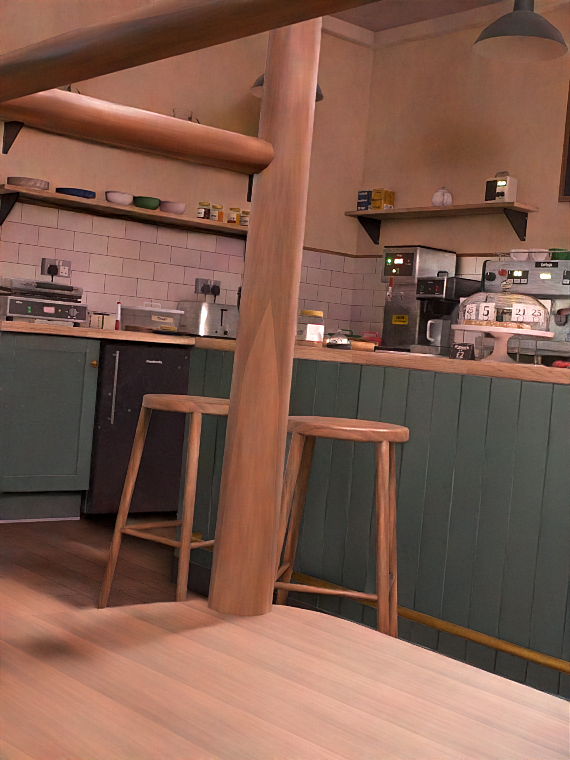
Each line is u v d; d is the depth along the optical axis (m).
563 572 2.669
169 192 5.886
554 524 2.695
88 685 0.408
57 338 4.879
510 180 5.739
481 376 2.925
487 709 0.420
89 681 0.412
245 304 0.549
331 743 0.369
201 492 3.847
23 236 5.348
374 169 6.723
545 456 2.725
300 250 0.555
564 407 2.687
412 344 5.961
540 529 2.727
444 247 6.250
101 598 3.287
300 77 0.553
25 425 4.822
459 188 6.182
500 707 0.424
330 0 0.274
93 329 4.949
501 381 2.841
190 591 3.848
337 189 6.675
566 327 5.091
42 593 3.637
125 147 5.665
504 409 2.830
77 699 0.391
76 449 4.998
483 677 0.462
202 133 0.521
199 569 3.826
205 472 3.834
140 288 5.809
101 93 5.570
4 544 4.384
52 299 4.962
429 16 6.292
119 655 0.449
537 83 5.794
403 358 3.136
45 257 5.434
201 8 0.310
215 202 6.089
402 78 6.571
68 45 0.369
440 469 2.990
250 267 0.549
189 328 5.664
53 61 0.380
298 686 0.428
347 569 3.257
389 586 2.779
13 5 5.225
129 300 5.771
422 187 6.404
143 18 0.334
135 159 5.732
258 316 0.543
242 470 0.537
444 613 2.957
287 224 0.547
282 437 0.546
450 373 2.980
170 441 5.275
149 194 5.806
